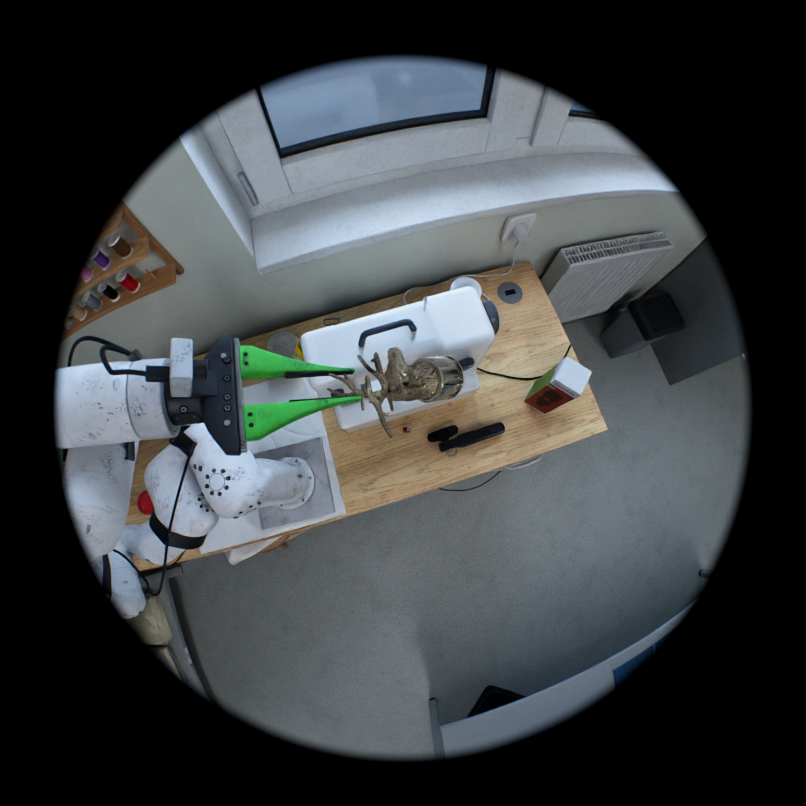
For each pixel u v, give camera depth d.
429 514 1.449
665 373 1.593
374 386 0.727
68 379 0.208
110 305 0.540
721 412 1.546
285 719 1.215
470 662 1.287
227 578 1.382
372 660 1.295
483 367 0.826
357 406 0.716
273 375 0.318
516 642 1.304
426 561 1.400
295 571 1.392
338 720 1.221
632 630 1.292
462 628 1.326
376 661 1.294
